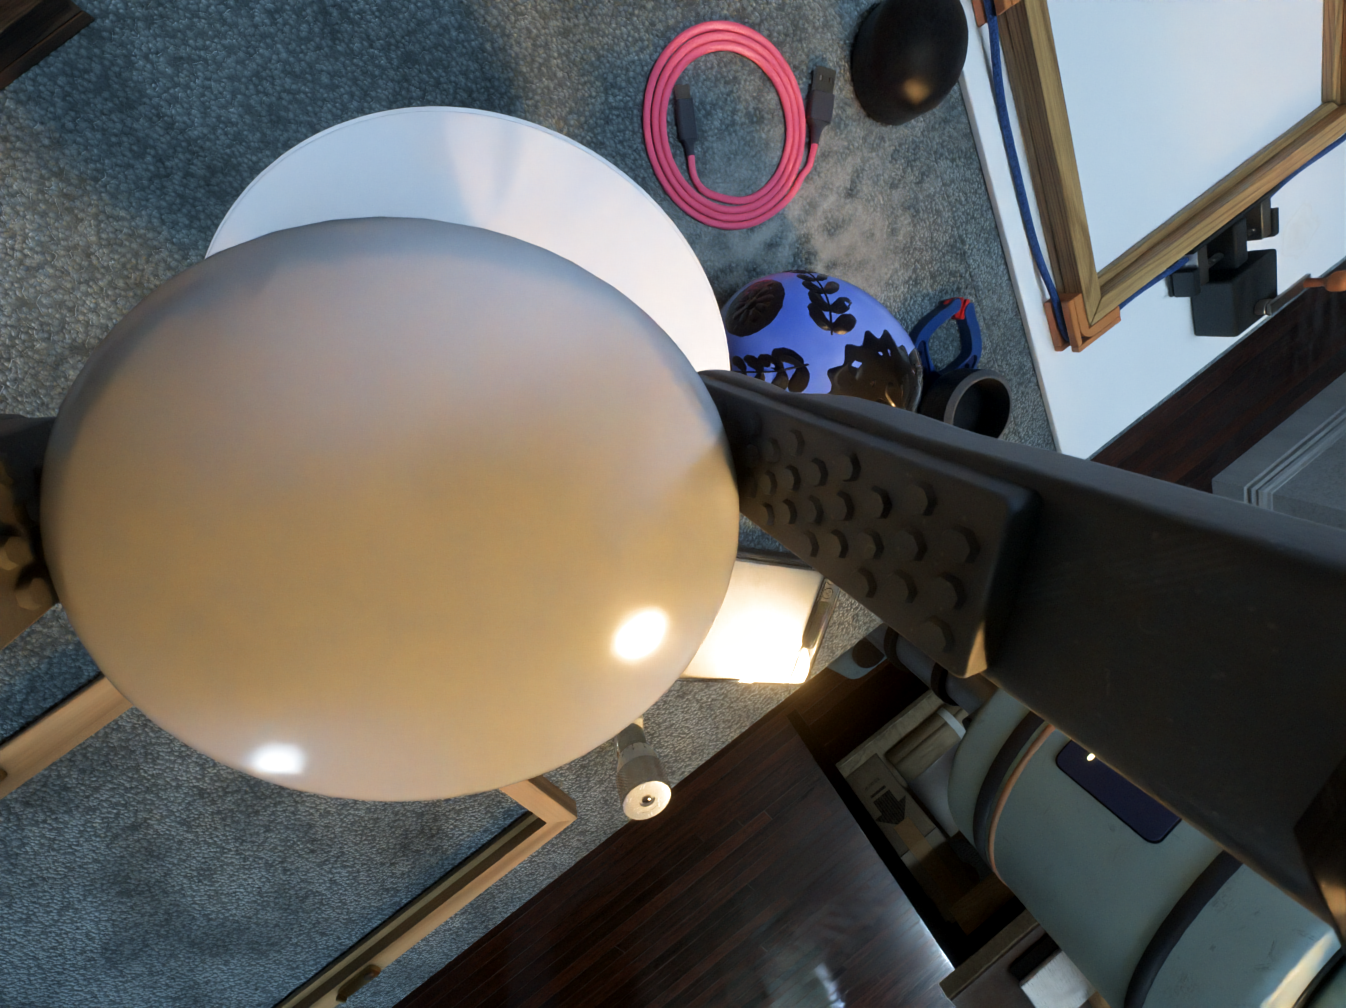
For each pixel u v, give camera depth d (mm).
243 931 343
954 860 1327
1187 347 439
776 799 1772
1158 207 381
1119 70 336
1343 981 361
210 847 318
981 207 343
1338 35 374
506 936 1583
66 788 282
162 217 222
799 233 310
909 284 344
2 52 186
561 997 1751
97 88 205
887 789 1378
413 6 226
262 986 361
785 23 273
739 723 424
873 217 322
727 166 286
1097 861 446
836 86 290
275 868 336
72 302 222
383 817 348
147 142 214
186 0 205
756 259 307
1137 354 423
